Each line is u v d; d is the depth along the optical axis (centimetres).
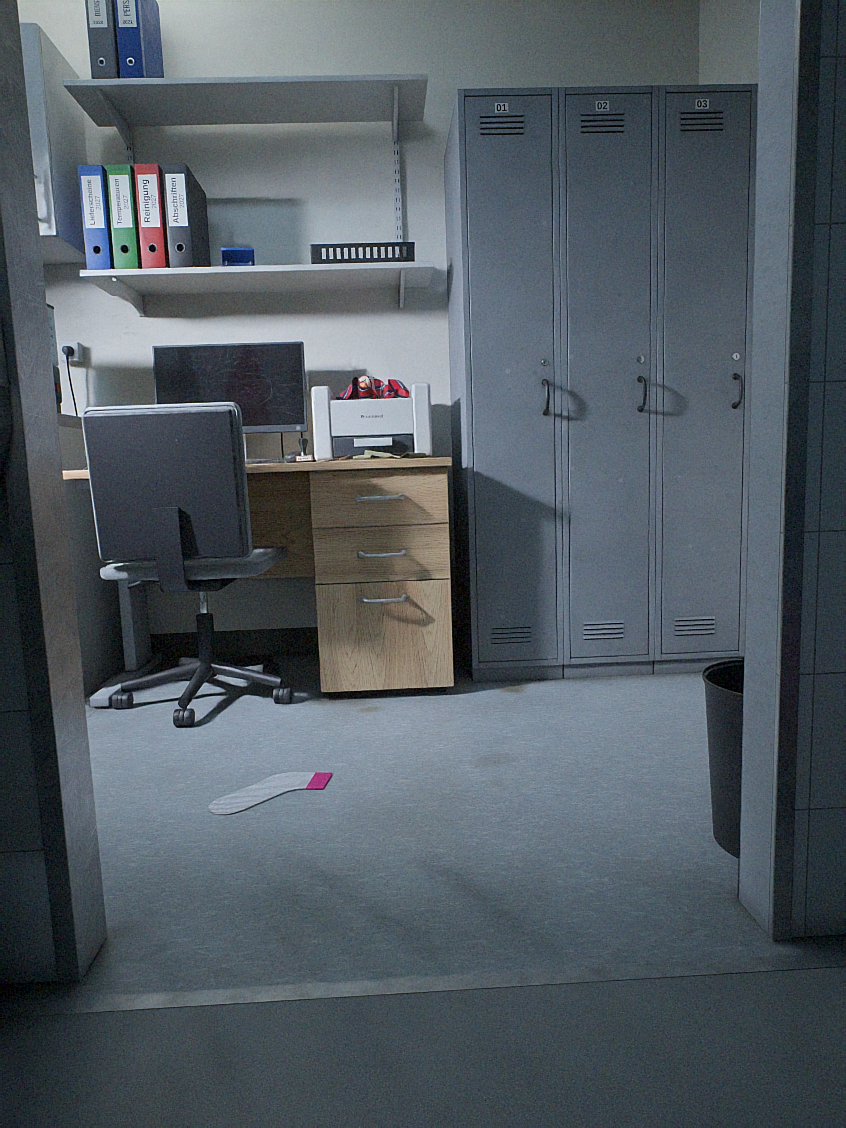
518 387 229.8
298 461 224.8
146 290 261.1
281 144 265.1
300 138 265.0
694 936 110.6
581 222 224.3
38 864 103.1
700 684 232.4
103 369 272.5
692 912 116.5
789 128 95.9
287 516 265.9
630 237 225.4
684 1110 81.3
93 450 198.7
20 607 98.1
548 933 112.5
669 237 225.9
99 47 232.2
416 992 100.8
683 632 242.0
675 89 220.5
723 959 105.2
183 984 104.2
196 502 201.6
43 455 100.4
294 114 256.1
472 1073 87.2
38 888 103.5
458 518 266.3
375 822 149.7
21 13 256.2
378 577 223.6
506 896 122.5
